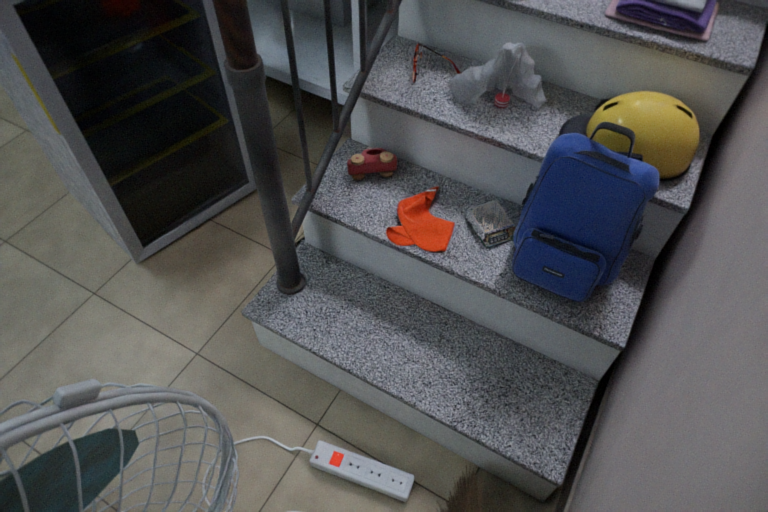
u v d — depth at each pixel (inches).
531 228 43.89
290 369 58.79
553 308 46.92
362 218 53.07
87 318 62.49
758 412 19.86
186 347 60.32
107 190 57.69
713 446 22.43
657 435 30.68
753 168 36.58
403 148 57.07
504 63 49.29
